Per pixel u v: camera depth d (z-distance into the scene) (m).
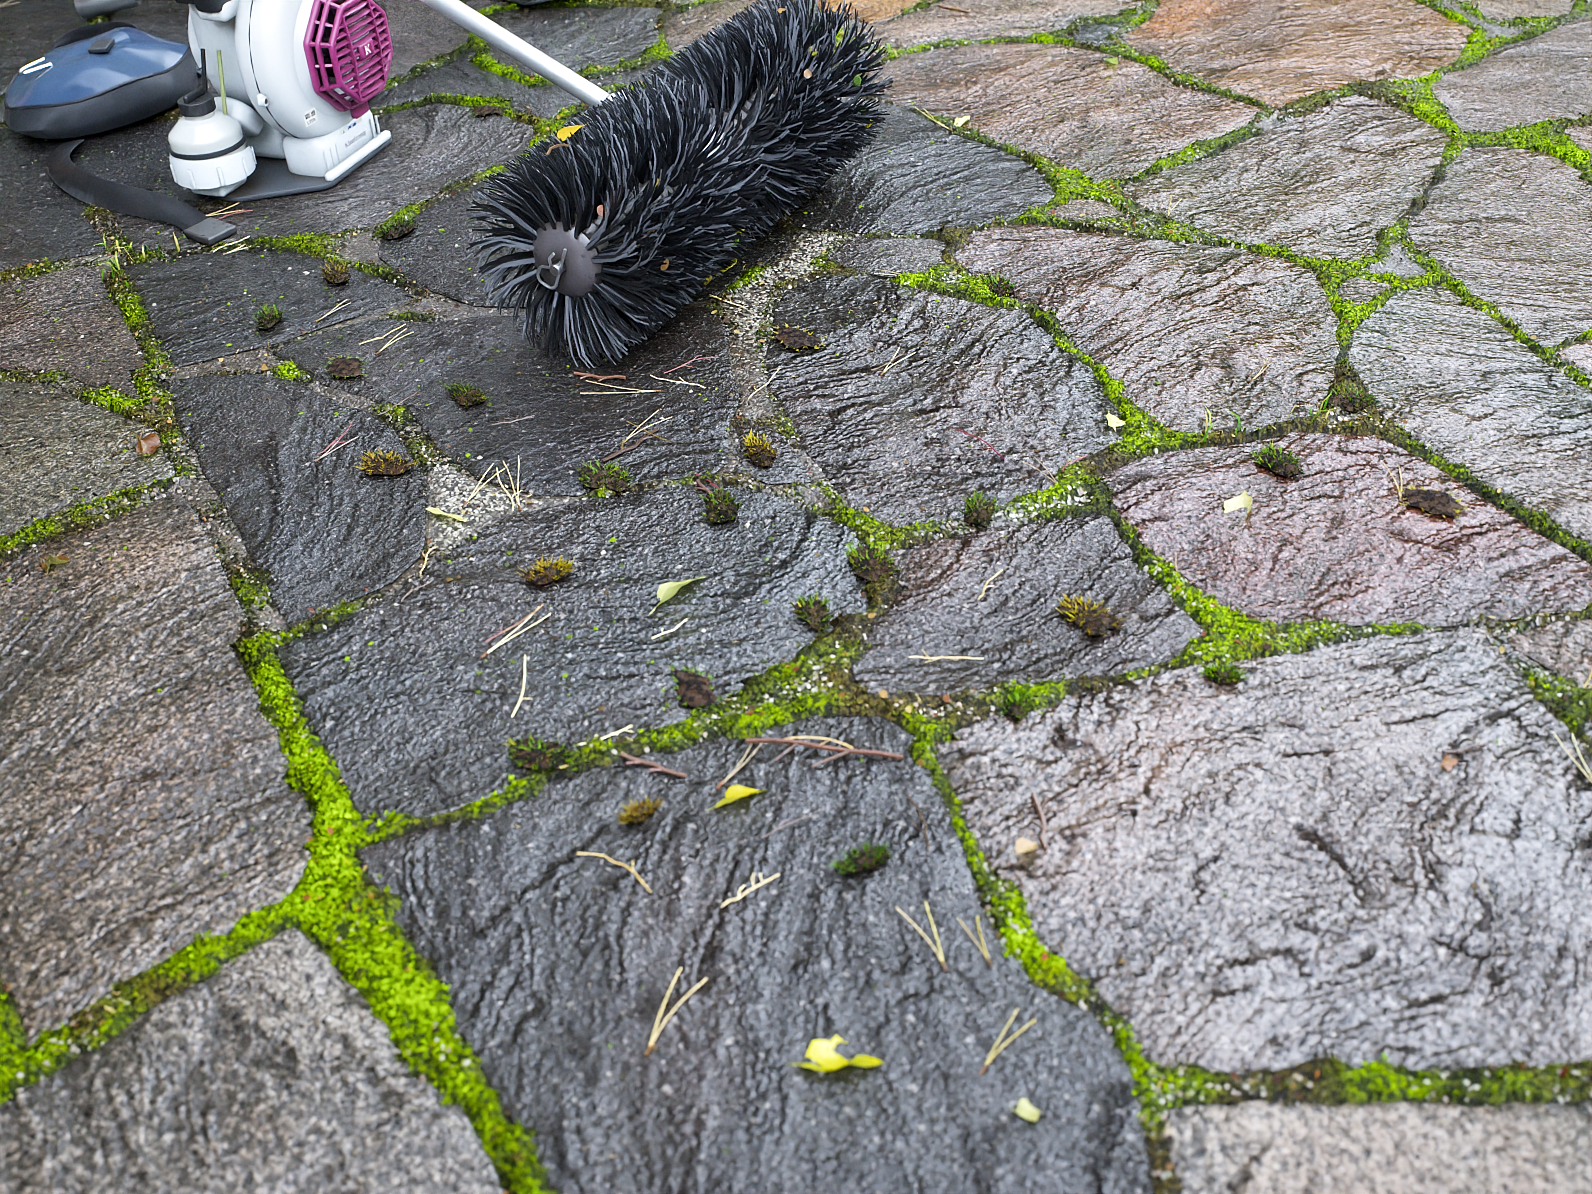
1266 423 1.653
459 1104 1.054
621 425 1.694
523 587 1.482
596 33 2.645
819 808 1.249
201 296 1.965
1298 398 1.688
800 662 1.377
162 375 1.813
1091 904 1.167
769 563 1.498
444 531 1.561
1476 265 1.911
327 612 1.455
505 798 1.266
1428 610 1.414
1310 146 2.197
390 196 2.172
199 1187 1.009
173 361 1.839
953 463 1.615
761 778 1.276
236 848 1.241
